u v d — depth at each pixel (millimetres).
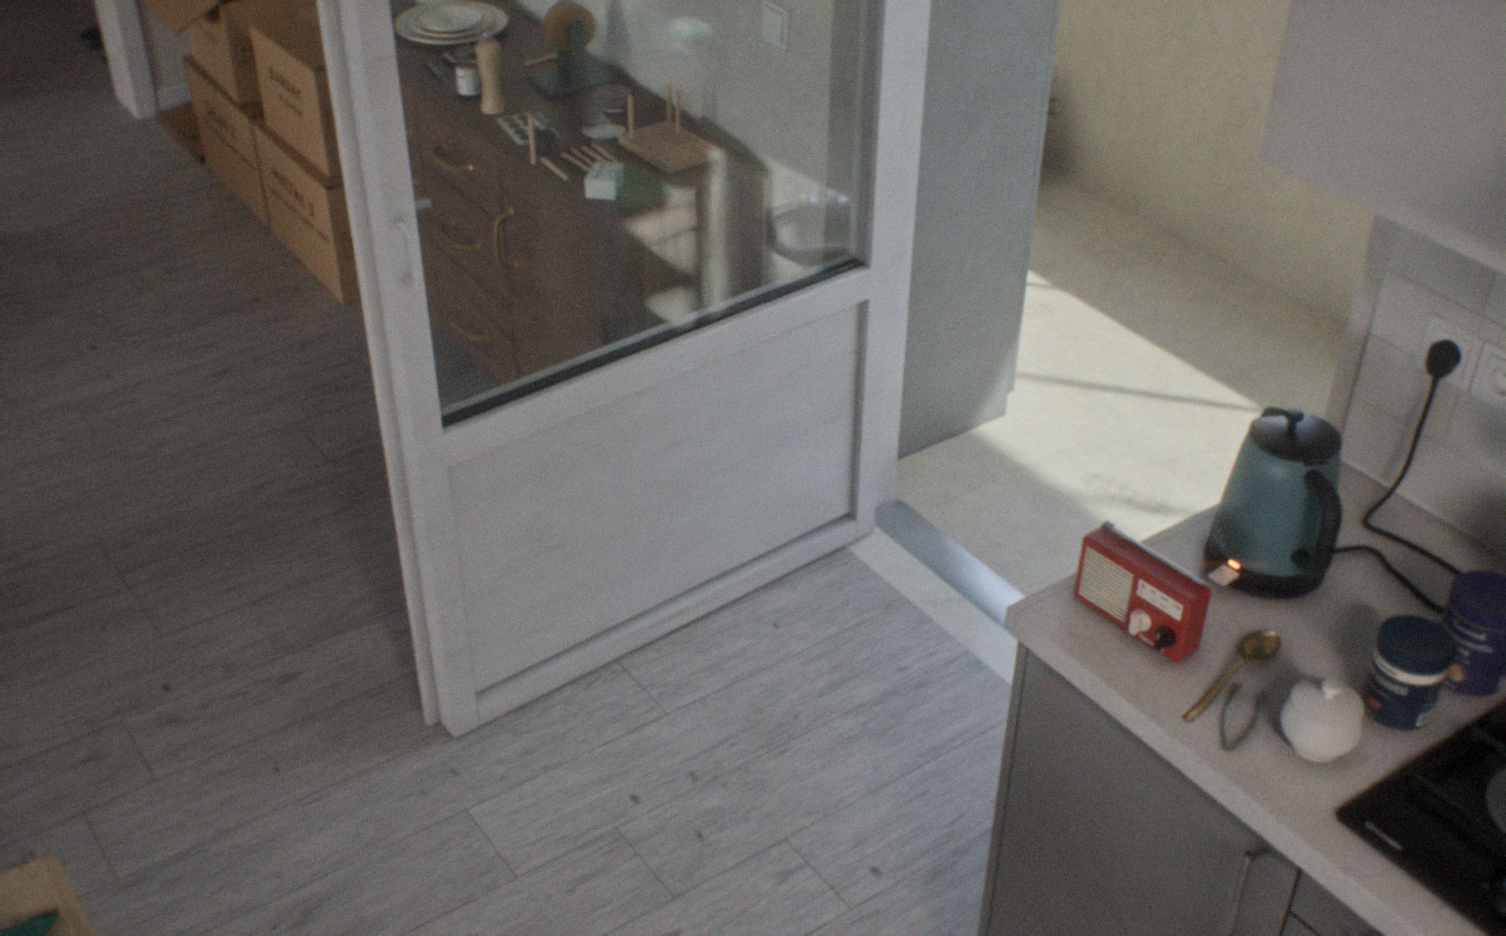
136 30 5295
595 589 3250
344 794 3060
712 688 3302
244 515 3735
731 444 3299
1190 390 4210
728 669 3348
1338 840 1821
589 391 2959
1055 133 5172
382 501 3785
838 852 2965
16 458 3900
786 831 3003
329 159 4300
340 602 3498
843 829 3009
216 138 4962
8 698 3251
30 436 3973
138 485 3821
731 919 2841
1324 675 2035
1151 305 4554
